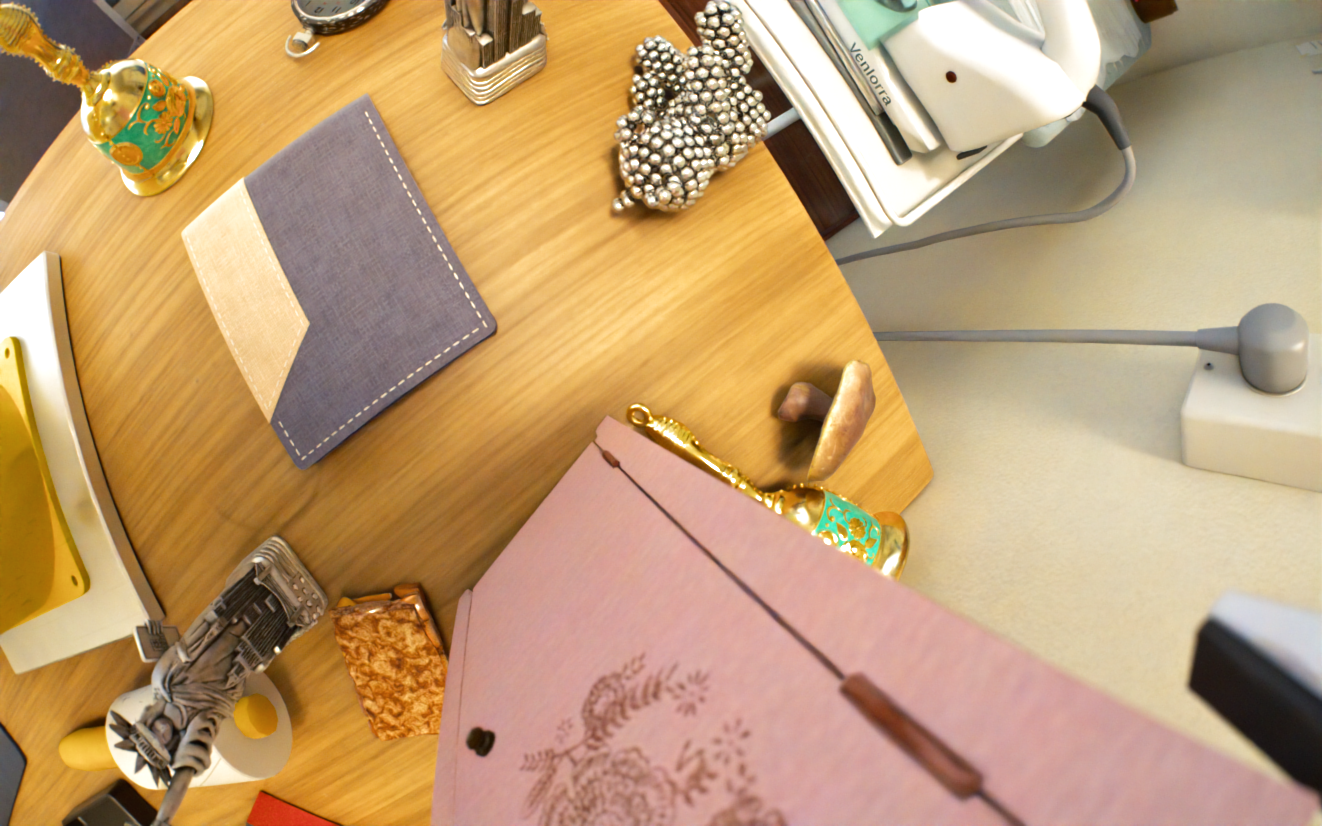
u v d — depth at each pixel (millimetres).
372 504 173
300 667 166
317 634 168
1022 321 325
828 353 226
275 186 138
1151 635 104
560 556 128
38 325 97
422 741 185
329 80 148
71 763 89
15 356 89
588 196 187
